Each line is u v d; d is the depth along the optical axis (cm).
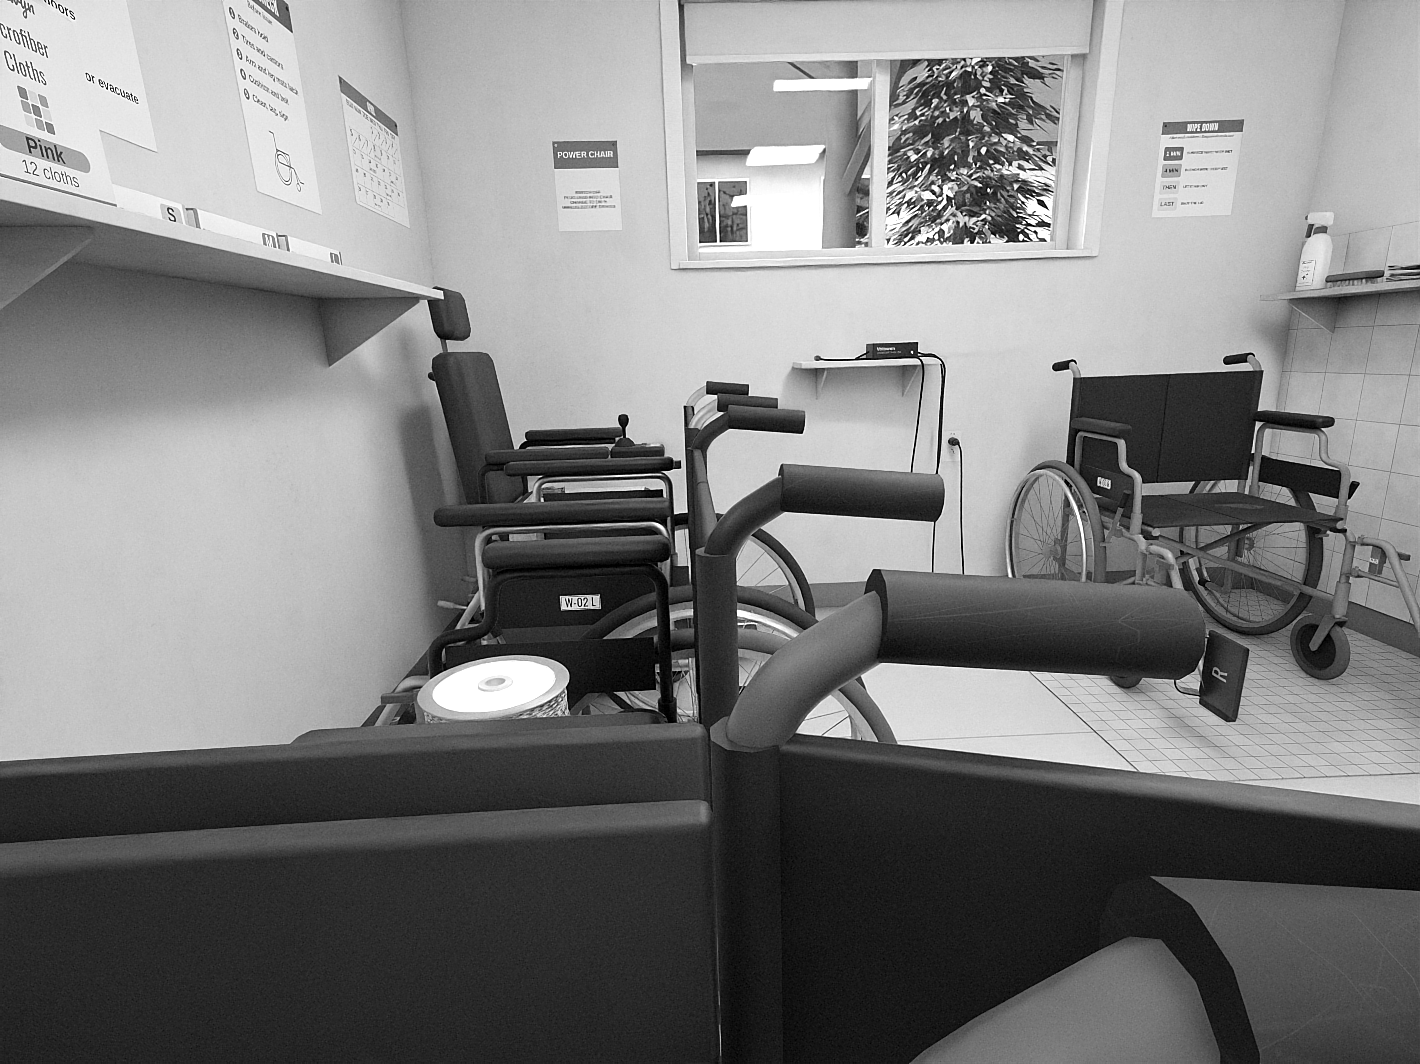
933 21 251.6
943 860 23.7
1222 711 178.2
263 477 150.1
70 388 104.6
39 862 14.7
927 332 271.9
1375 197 244.1
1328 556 264.5
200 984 16.3
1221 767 178.1
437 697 79.7
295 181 167.9
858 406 277.0
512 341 265.9
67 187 78.4
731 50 250.7
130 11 120.3
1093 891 22.7
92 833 17.9
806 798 24.5
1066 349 275.7
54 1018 16.5
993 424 281.0
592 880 15.6
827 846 24.7
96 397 109.0
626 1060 18.4
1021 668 24.1
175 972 16.1
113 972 16.0
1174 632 23.5
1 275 79.6
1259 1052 8.5
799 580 189.9
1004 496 287.8
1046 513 290.2
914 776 23.3
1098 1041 9.5
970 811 23.1
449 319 215.8
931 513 46.6
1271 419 230.5
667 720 98.0
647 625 125.3
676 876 15.7
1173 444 243.2
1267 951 9.1
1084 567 223.9
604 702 220.1
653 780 18.4
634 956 16.7
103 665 108.3
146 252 97.7
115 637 110.6
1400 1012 8.8
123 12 118.5
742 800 24.4
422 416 242.3
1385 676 222.7
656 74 248.3
